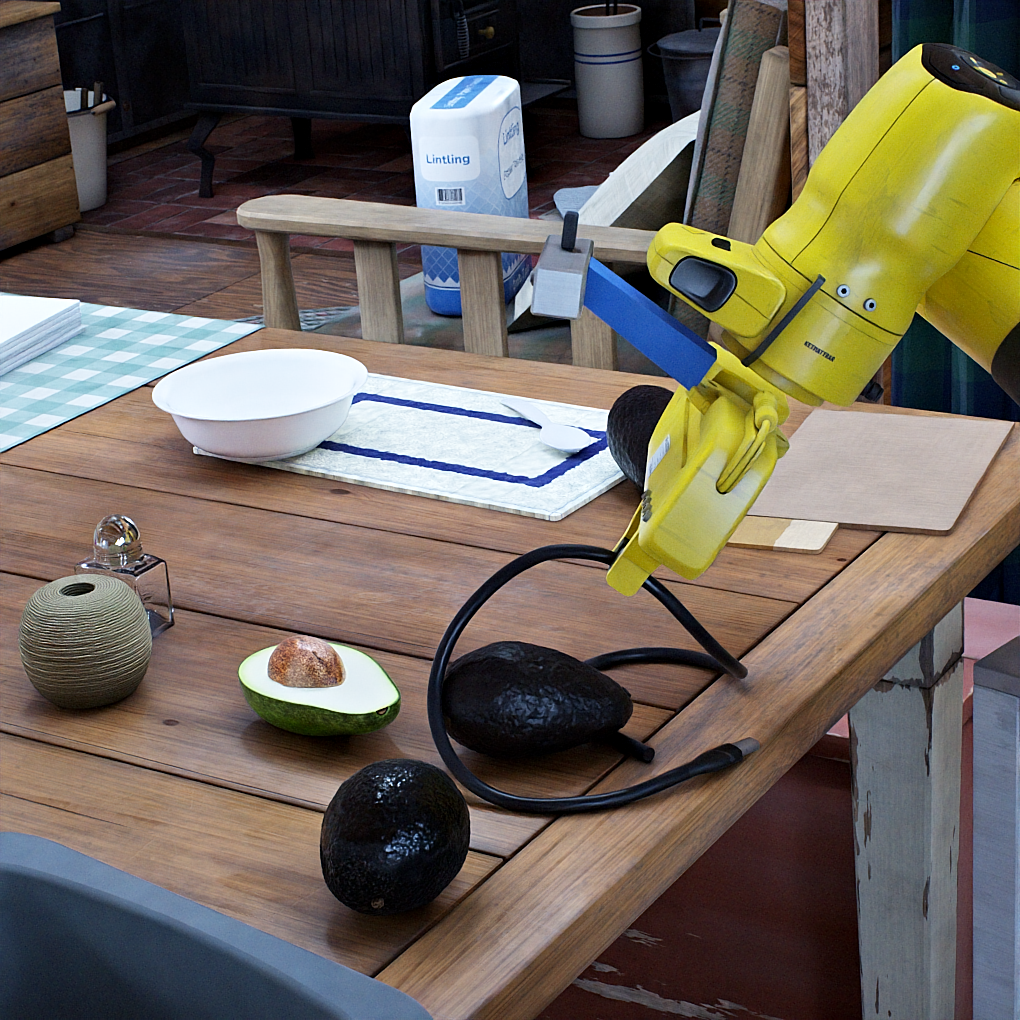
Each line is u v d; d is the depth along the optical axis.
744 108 2.782
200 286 4.991
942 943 1.845
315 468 1.741
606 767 1.291
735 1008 2.120
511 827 1.237
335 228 3.066
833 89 2.595
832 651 1.404
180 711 1.391
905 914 1.819
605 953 2.179
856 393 1.220
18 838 0.998
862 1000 1.875
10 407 1.929
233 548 1.618
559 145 5.937
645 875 1.204
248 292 4.924
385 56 5.276
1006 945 1.714
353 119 5.363
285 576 1.567
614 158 5.771
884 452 1.688
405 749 1.327
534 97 5.400
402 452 1.760
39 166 5.320
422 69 5.237
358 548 1.603
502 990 1.098
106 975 0.965
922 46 1.193
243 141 6.226
